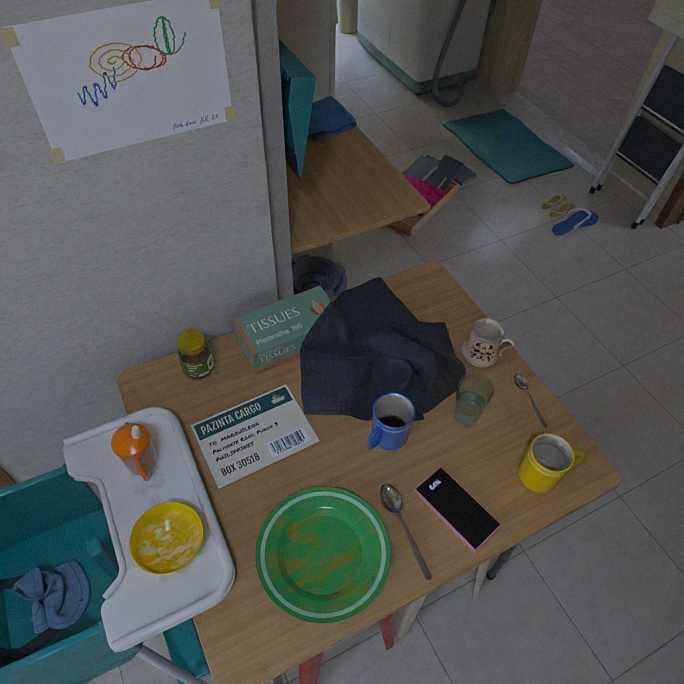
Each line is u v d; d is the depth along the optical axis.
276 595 0.973
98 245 1.058
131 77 0.870
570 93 3.528
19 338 1.126
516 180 2.939
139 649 1.082
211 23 0.866
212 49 0.895
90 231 1.029
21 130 0.852
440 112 3.353
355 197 1.482
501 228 2.725
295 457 1.155
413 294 1.439
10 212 0.935
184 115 0.953
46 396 1.275
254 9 0.920
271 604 0.982
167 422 1.162
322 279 2.236
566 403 2.123
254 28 0.943
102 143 0.923
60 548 1.204
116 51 0.833
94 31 0.801
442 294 1.441
